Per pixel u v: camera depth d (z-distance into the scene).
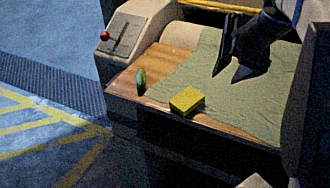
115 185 1.644
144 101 0.791
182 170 1.695
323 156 0.208
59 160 1.800
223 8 0.983
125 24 0.993
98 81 2.391
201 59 0.929
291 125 0.237
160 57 0.951
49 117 2.098
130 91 0.827
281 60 0.865
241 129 0.694
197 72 0.876
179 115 0.745
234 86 0.818
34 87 2.376
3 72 2.567
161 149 1.012
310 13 0.269
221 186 1.603
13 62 2.682
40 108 2.177
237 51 0.506
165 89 0.824
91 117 2.074
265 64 0.525
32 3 3.728
